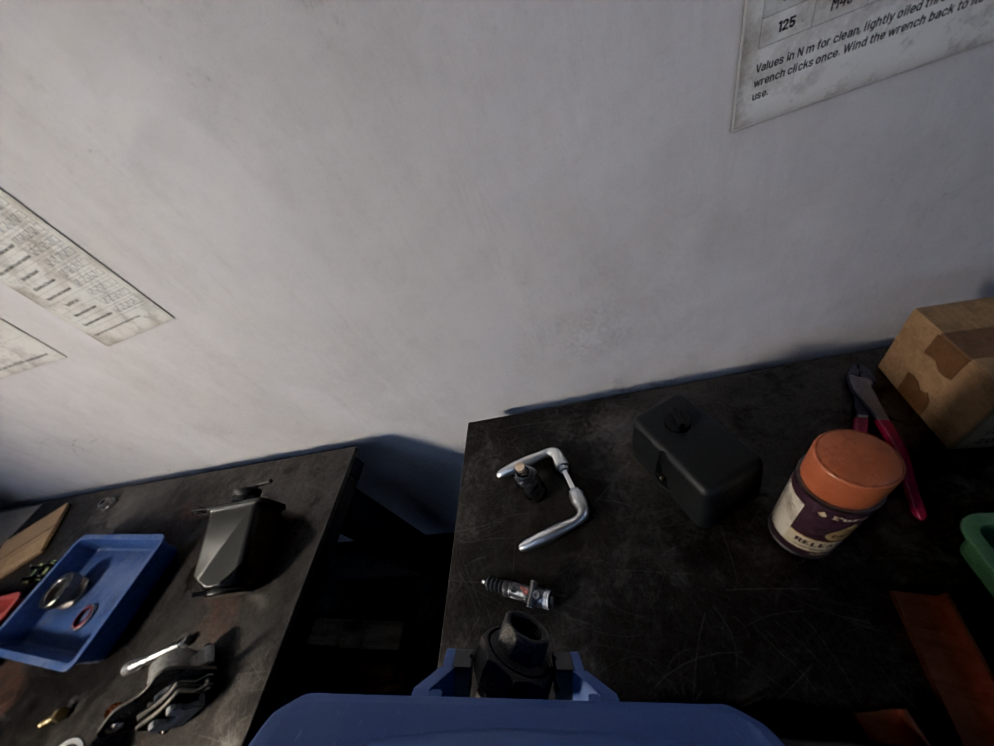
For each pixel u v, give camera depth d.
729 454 0.435
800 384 0.562
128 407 0.851
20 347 0.702
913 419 0.476
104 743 0.559
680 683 0.384
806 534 0.379
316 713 0.135
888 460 0.293
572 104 0.382
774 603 0.401
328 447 0.960
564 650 0.438
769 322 0.589
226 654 0.589
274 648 0.568
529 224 0.481
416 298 0.580
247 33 0.349
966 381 0.403
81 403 0.846
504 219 0.477
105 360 0.725
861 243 0.484
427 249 0.514
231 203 0.475
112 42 0.358
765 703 0.354
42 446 1.018
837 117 0.381
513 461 0.651
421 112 0.392
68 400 0.839
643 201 0.453
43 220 0.502
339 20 0.340
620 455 0.586
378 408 0.815
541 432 0.673
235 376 0.748
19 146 0.433
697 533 0.473
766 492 0.478
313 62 0.364
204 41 0.355
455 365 0.697
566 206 0.462
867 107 0.374
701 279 0.534
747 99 0.371
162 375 0.755
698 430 0.469
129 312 0.623
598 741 0.051
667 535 0.484
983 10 0.317
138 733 0.551
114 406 0.850
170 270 0.558
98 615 0.743
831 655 0.361
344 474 0.780
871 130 0.389
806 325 0.591
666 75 0.361
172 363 0.725
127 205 0.483
